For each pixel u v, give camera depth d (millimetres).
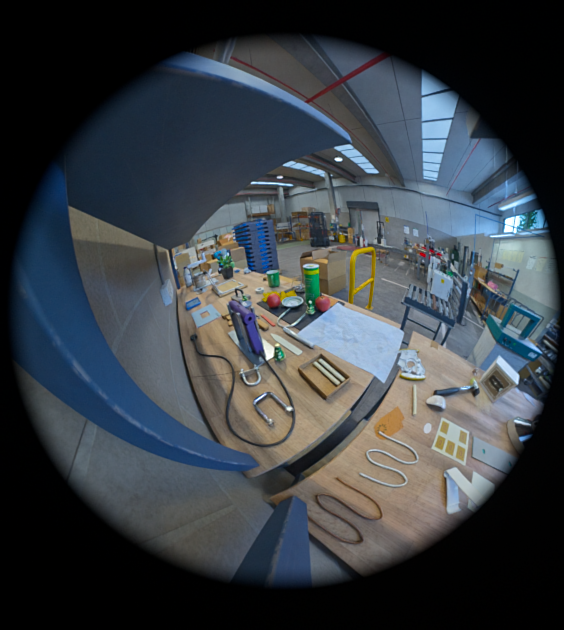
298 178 9233
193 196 165
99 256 53
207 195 192
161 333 358
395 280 3197
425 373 268
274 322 639
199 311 806
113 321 93
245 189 10419
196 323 693
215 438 256
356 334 507
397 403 240
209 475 82
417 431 132
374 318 569
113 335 85
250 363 458
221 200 263
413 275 3522
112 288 99
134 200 55
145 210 100
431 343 352
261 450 213
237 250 3494
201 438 97
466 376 130
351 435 651
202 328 658
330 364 409
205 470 89
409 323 1732
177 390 261
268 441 236
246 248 3812
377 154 2623
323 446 736
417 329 1572
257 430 263
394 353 381
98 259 51
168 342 403
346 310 649
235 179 158
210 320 702
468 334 882
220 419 284
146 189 55
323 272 2590
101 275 64
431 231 4666
